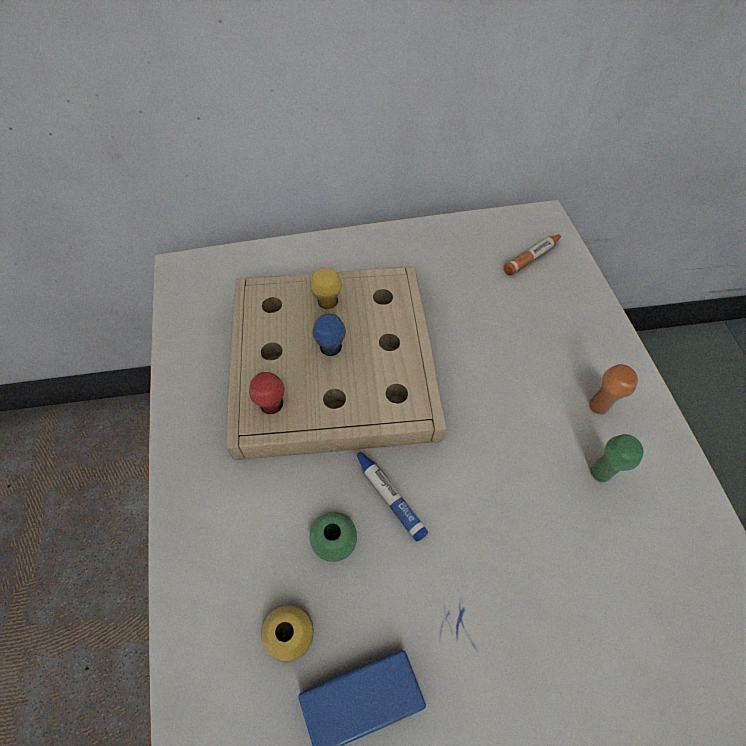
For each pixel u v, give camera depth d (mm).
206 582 436
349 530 430
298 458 498
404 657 388
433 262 636
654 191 820
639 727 380
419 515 470
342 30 541
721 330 1210
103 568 909
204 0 493
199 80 562
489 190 770
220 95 582
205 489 480
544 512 472
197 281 616
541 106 658
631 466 436
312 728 362
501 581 439
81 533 942
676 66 630
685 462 499
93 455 1025
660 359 1162
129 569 910
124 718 785
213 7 500
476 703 390
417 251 646
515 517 469
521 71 612
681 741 374
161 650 406
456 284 618
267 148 652
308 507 472
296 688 394
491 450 505
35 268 756
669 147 745
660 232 912
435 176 733
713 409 1094
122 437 1048
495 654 409
